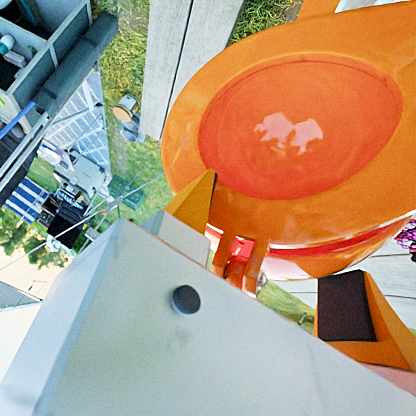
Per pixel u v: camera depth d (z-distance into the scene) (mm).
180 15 877
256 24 1238
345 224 100
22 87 1560
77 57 1658
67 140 4185
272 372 68
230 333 69
